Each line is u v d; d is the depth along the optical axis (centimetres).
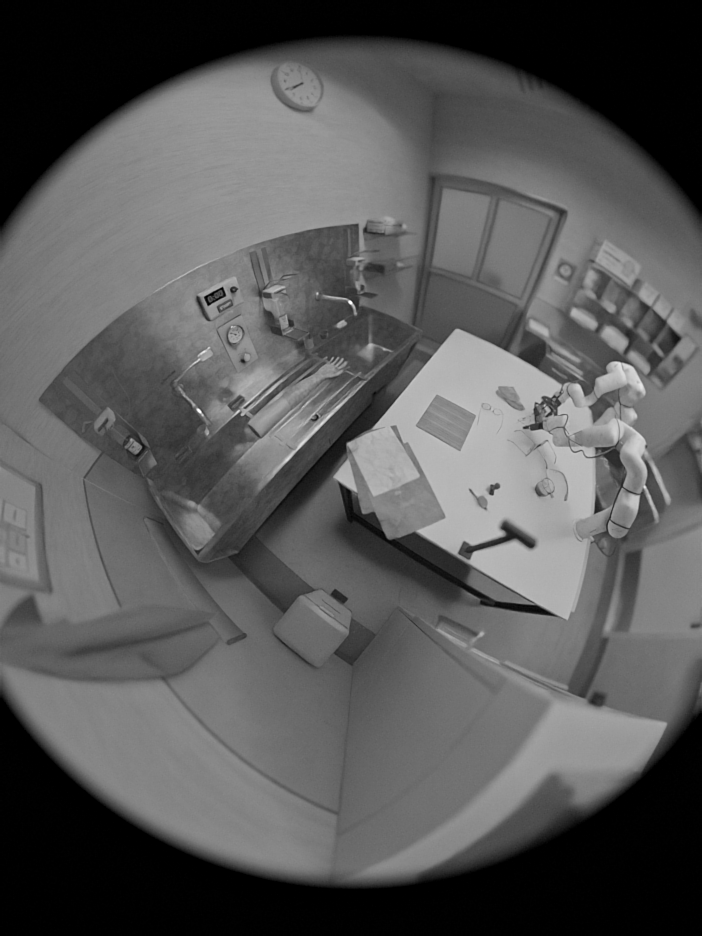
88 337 35.5
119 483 71.1
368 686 68.1
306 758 27.1
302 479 186.1
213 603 74.7
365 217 96.5
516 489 88.8
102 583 33.1
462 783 9.2
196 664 39.5
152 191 20.3
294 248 81.5
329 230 86.9
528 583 68.5
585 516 79.1
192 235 44.3
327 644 82.4
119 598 35.4
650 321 62.3
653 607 61.2
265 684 51.8
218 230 50.3
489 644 116.9
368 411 219.9
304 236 79.9
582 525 72.2
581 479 89.2
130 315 44.9
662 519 88.4
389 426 105.8
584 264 79.5
